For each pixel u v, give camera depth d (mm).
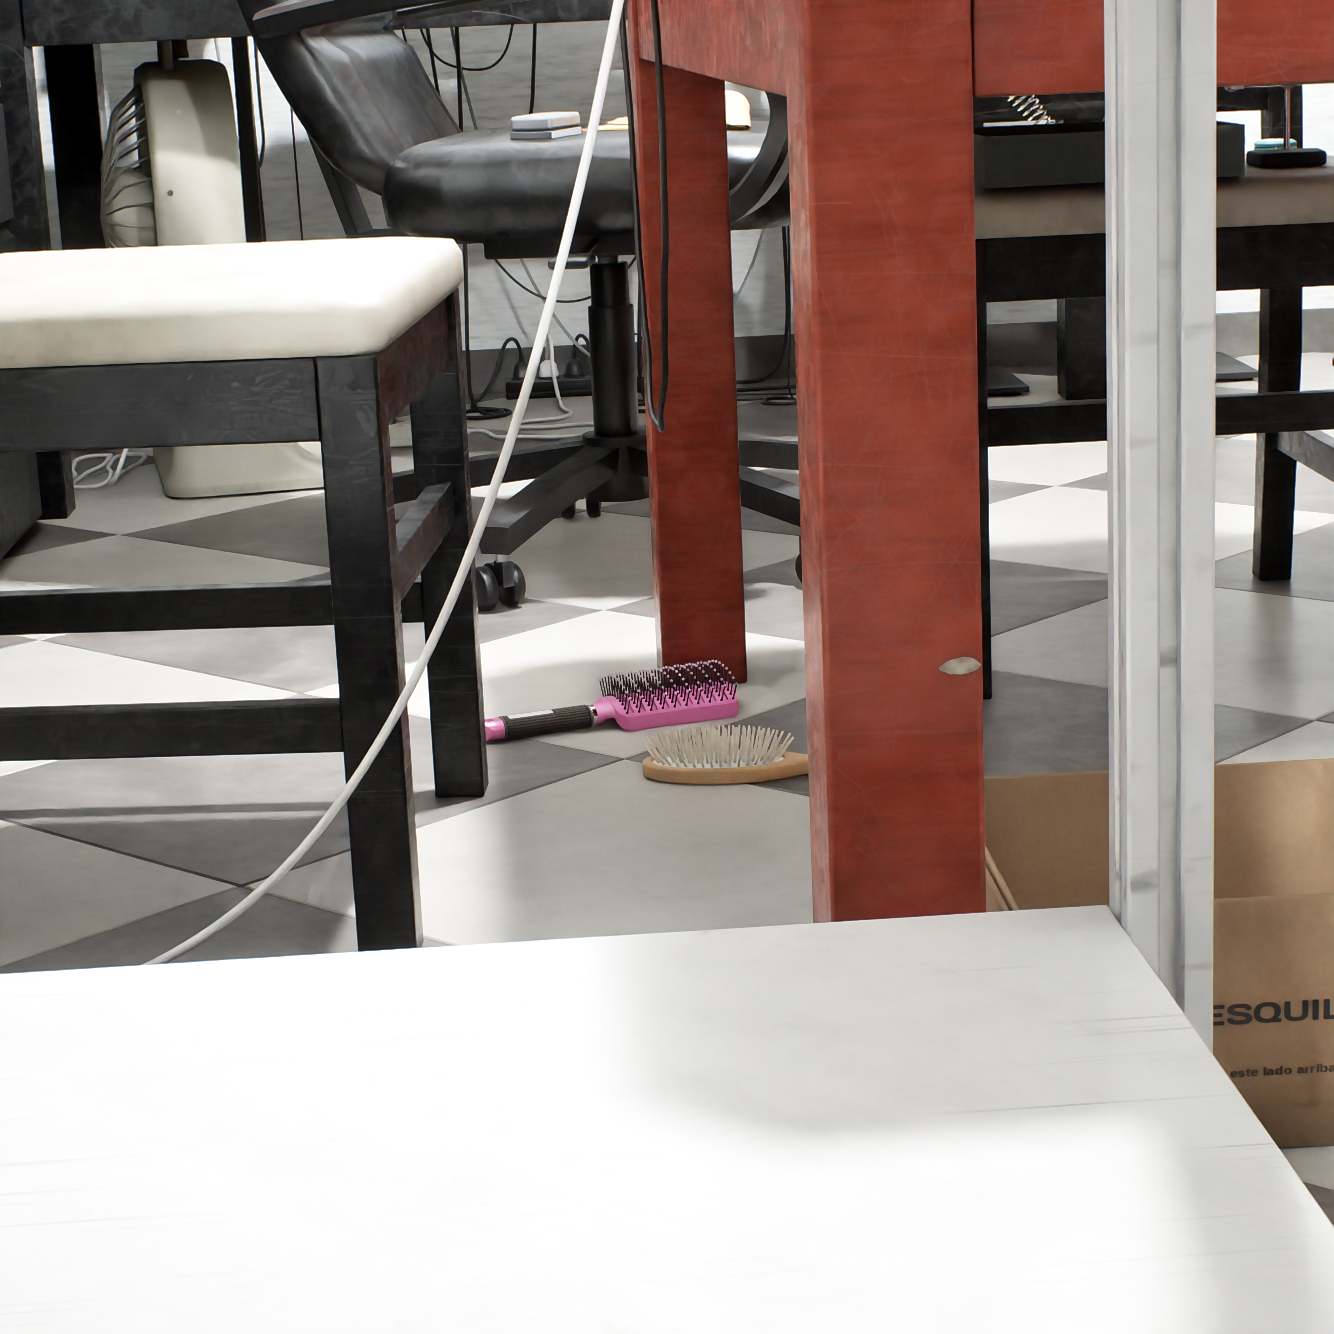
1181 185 1168
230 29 3594
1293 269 2500
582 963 1234
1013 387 4436
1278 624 2820
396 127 3078
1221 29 1348
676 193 2559
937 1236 949
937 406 1377
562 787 2353
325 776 2419
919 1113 1054
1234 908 1531
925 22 1332
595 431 3255
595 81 4637
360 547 1872
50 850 2238
